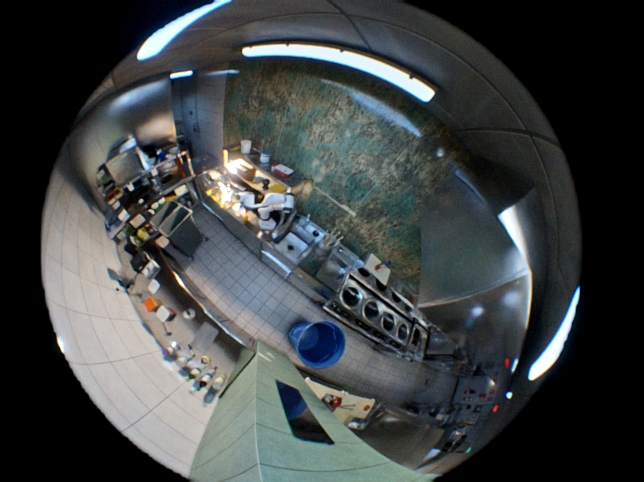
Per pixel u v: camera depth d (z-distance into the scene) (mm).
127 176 691
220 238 2290
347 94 672
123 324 393
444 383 2006
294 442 154
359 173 1172
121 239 966
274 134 1269
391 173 1003
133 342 380
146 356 406
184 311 914
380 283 1655
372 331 1669
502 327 180
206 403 473
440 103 276
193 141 2082
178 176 1546
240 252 2318
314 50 229
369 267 1650
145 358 381
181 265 1792
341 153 1116
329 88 681
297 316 2136
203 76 715
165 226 1267
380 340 1700
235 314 1817
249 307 1949
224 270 2070
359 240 1764
